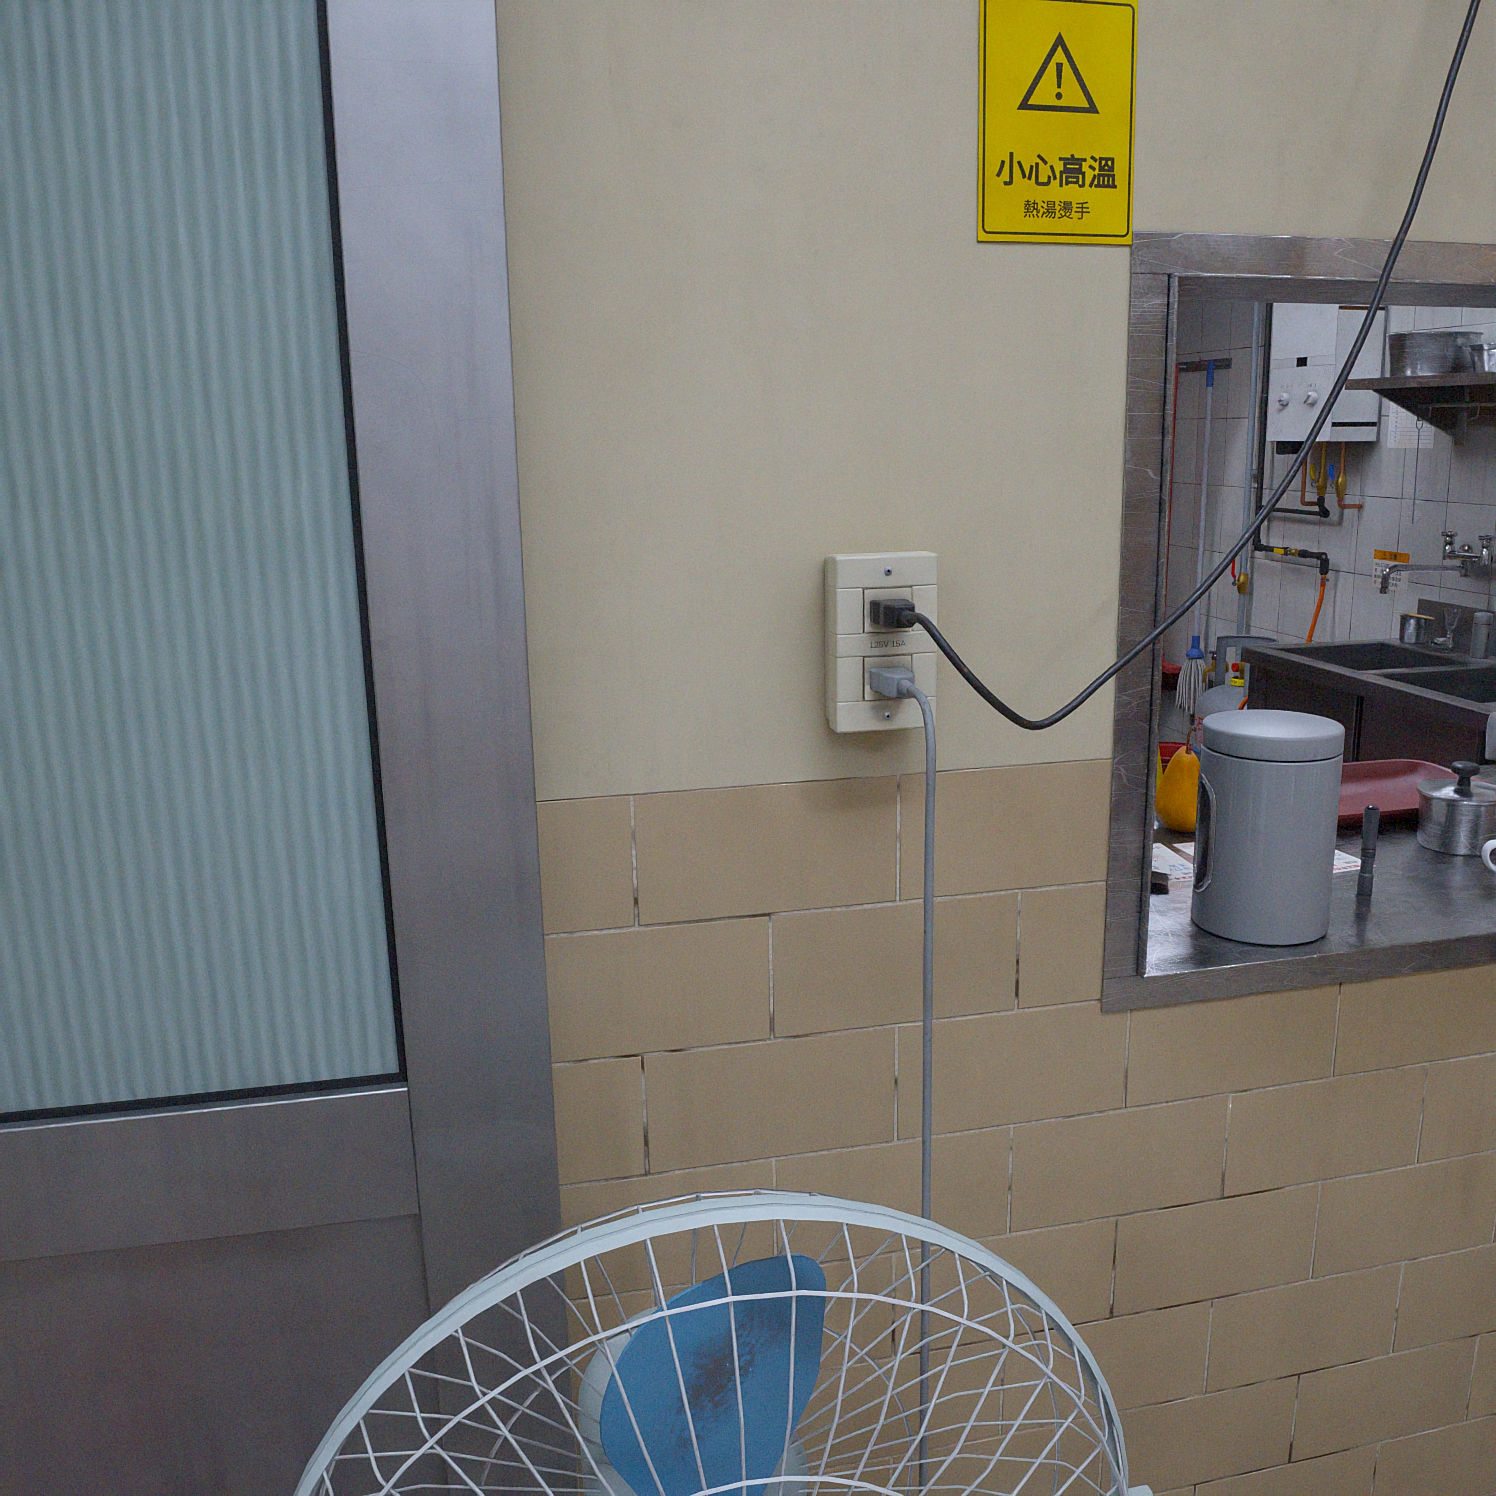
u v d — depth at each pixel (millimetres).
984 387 960
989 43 906
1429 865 1344
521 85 850
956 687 1005
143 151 778
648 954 997
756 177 894
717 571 946
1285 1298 1208
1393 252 925
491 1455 675
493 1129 944
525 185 863
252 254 804
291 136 794
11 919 855
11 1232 884
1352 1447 1270
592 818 965
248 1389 960
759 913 1010
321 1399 982
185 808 865
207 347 809
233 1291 941
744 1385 642
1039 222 941
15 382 789
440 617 860
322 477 840
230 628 848
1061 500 992
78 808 850
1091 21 918
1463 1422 1299
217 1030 901
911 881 1032
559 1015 992
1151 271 966
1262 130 965
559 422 901
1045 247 948
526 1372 551
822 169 903
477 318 826
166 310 800
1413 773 1667
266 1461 977
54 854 853
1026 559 996
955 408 959
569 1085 1006
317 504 843
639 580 936
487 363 833
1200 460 5195
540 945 922
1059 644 1016
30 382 791
